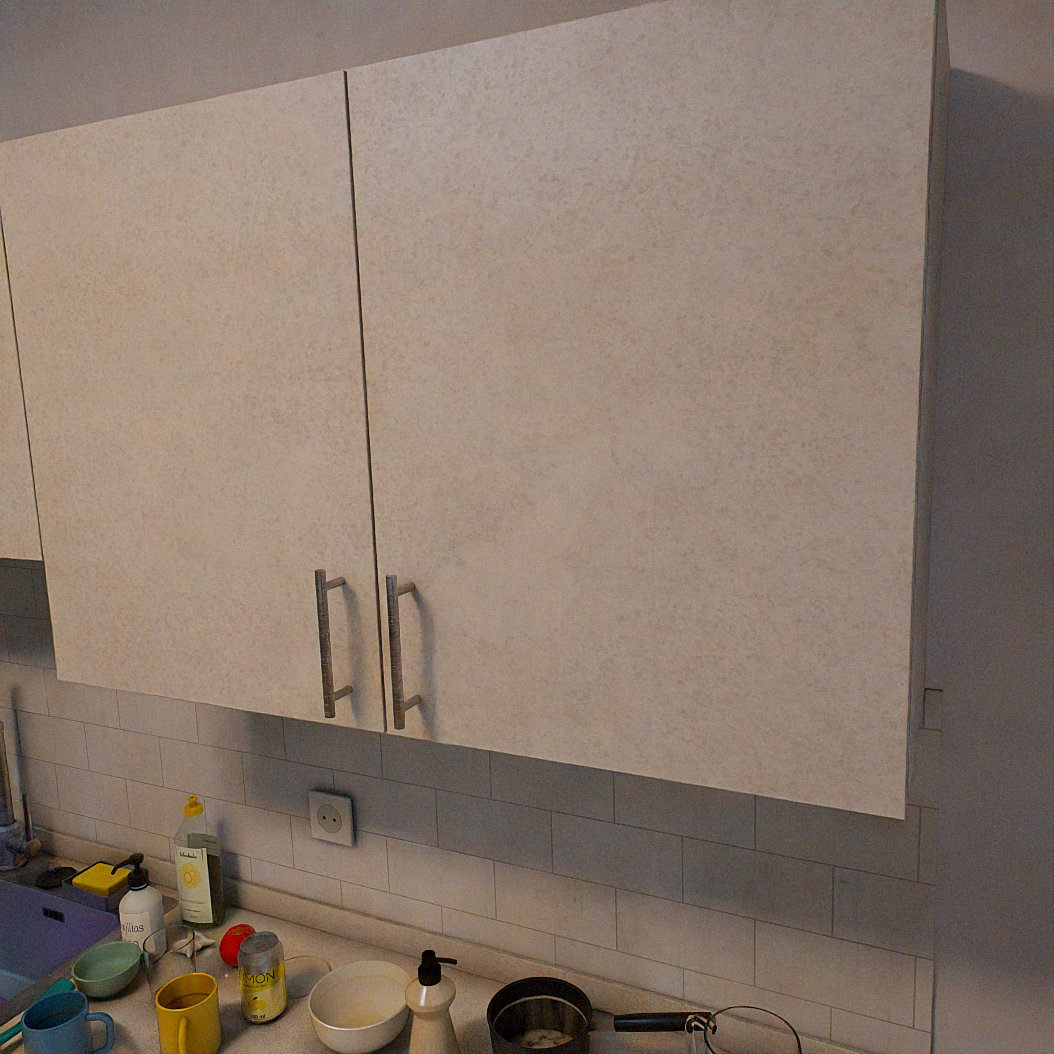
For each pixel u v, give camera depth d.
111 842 1.803
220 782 1.644
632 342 0.841
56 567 1.239
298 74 1.347
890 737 0.797
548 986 1.307
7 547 1.277
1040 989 1.101
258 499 1.066
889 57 0.715
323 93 0.941
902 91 0.715
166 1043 1.264
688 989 1.298
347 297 0.968
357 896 1.544
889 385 0.752
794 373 0.783
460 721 0.992
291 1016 1.372
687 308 0.814
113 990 1.412
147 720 1.702
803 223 0.761
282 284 1.002
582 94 0.825
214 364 1.062
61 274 1.147
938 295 0.980
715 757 0.870
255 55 1.375
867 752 0.807
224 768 1.634
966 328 1.023
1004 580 1.046
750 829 1.219
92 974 1.464
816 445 0.784
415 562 0.984
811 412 0.782
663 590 0.866
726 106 0.773
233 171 1.006
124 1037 1.342
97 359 1.143
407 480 0.972
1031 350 0.999
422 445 0.957
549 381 0.883
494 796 1.390
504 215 0.876
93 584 1.213
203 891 1.581
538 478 0.904
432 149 0.898
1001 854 1.095
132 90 1.488
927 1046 1.163
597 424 0.868
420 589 0.987
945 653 1.086
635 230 0.823
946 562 1.070
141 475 1.142
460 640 0.975
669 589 0.863
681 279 0.812
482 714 0.978
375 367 0.967
